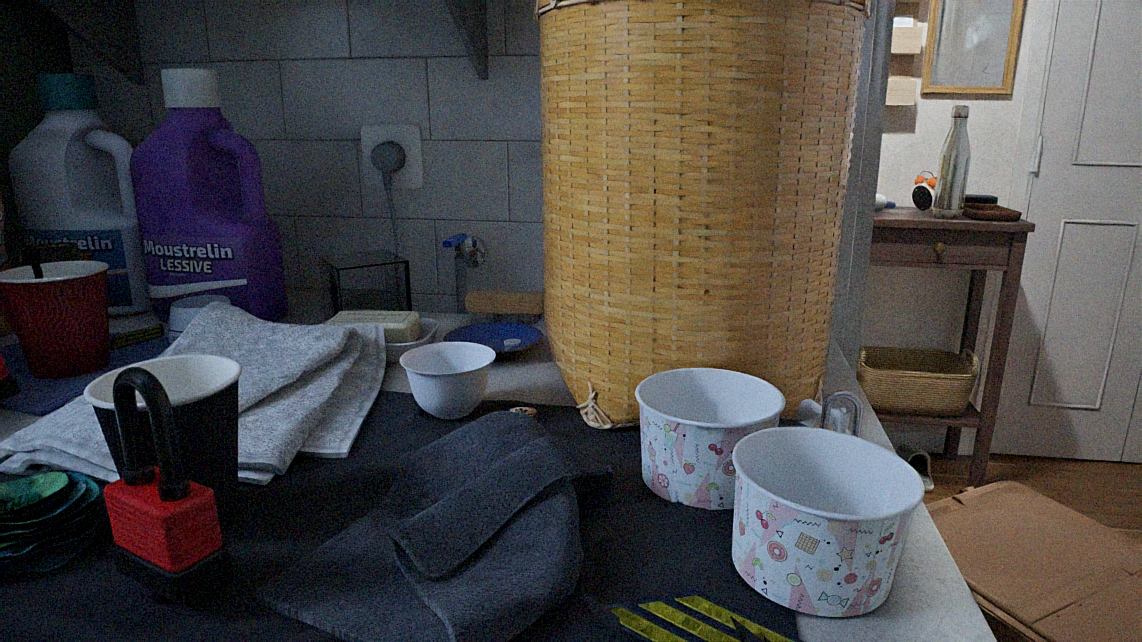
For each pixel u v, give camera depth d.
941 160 1.946
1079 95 2.070
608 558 0.385
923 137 2.176
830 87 0.476
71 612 0.332
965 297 2.281
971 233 1.954
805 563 0.331
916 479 0.353
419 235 0.918
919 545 0.397
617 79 0.469
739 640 0.321
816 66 0.464
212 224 0.751
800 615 0.342
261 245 0.774
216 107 0.763
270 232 0.785
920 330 2.334
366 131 0.883
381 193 0.912
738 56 0.446
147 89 0.930
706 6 0.437
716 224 0.475
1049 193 2.156
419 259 0.927
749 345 0.502
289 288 0.967
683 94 0.455
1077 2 2.006
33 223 0.806
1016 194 2.168
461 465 0.426
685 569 0.376
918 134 2.176
